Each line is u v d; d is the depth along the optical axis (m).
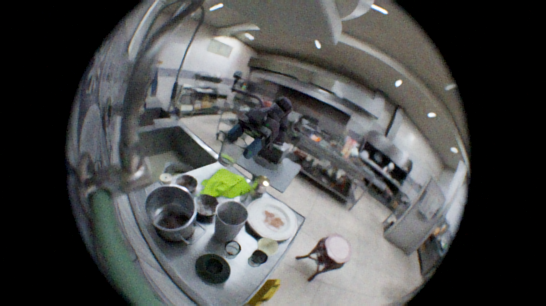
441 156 1.751
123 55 0.104
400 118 2.711
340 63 2.939
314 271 1.124
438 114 0.740
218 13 1.671
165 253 0.272
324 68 4.000
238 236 0.480
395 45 0.716
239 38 3.636
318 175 2.829
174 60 2.517
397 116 2.767
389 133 3.086
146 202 0.301
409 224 1.464
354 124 3.998
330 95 3.711
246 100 5.365
